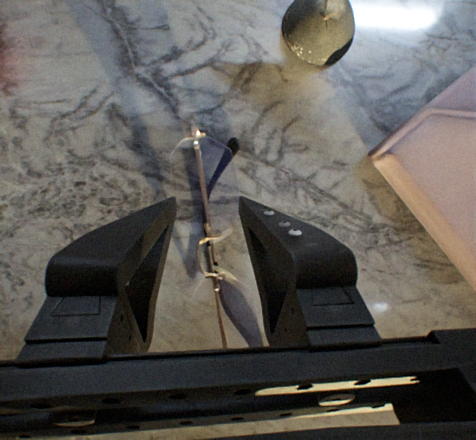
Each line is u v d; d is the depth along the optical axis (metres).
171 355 0.064
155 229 0.104
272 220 0.105
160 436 0.143
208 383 0.057
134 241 0.083
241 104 0.155
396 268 0.158
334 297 0.074
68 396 0.054
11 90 0.145
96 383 0.056
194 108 0.153
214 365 0.060
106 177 0.147
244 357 0.062
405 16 0.166
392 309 0.157
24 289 0.141
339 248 0.080
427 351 0.065
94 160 0.147
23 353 0.059
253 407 0.074
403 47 0.165
